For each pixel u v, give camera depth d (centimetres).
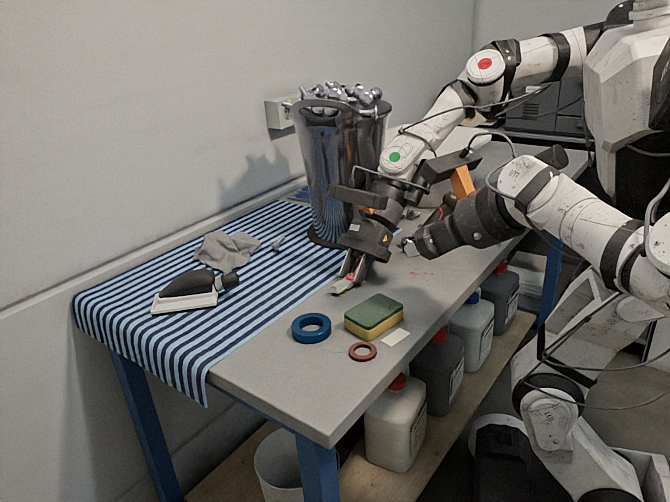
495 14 225.3
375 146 108.1
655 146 72.9
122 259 115.0
